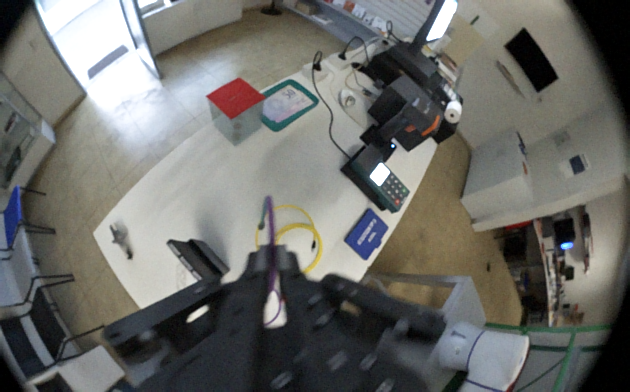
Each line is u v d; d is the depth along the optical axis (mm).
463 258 1730
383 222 464
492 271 1848
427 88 581
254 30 1949
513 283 1986
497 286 1822
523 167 1186
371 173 451
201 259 275
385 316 61
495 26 842
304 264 408
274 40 1948
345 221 457
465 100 1909
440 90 578
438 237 1696
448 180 1966
